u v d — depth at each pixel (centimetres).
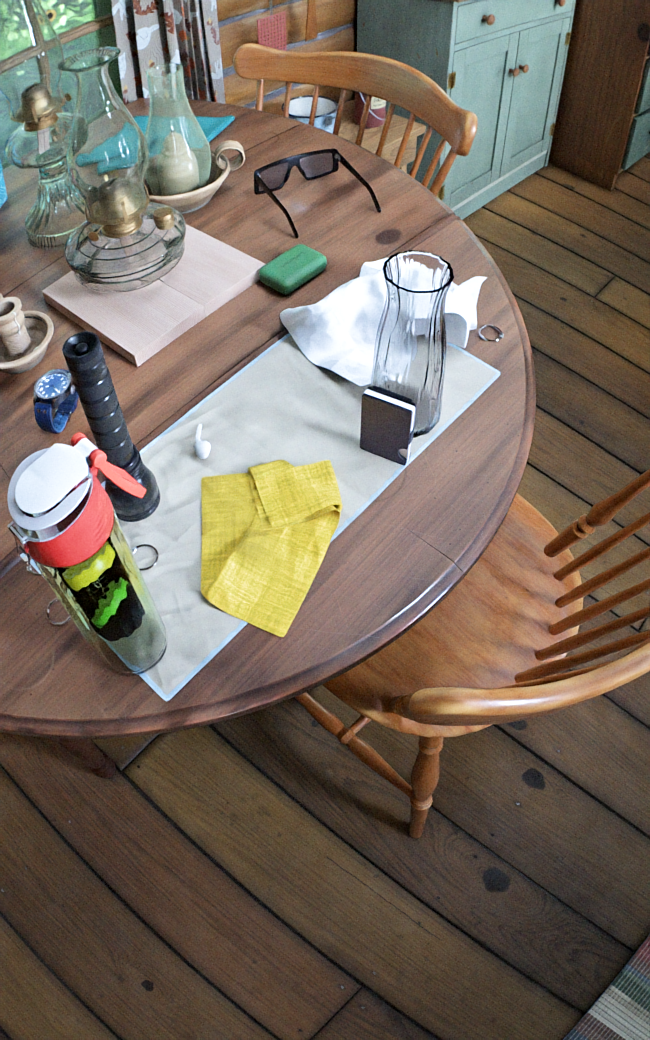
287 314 87.4
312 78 124.7
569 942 116.0
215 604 70.5
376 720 95.3
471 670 99.0
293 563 73.3
